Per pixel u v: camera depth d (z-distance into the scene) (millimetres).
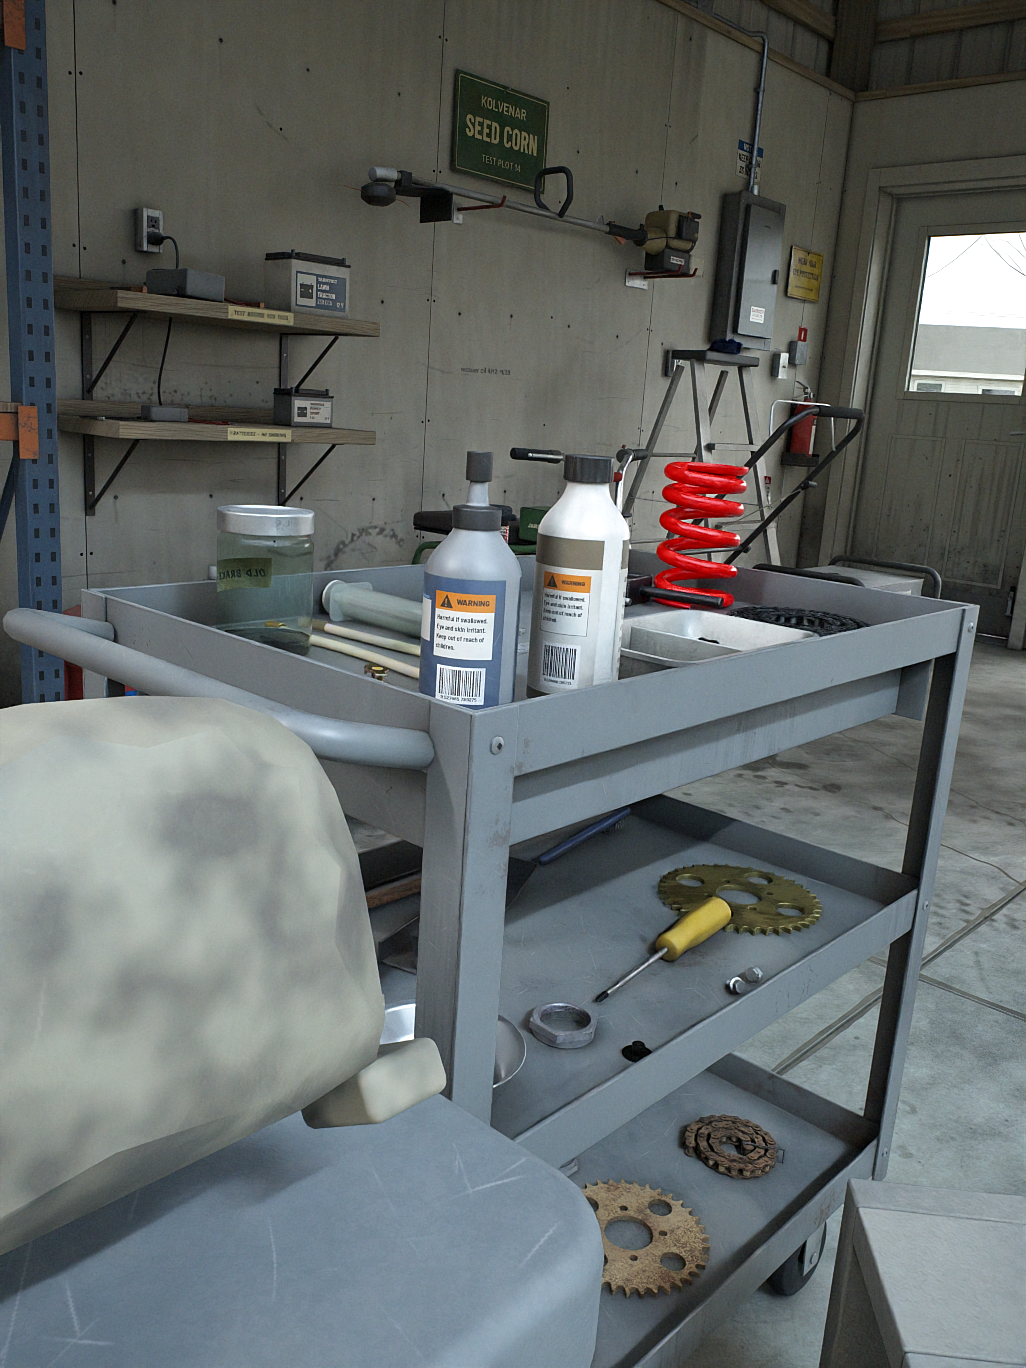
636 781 802
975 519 5437
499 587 676
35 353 2282
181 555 3270
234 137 3122
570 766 741
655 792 823
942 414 5479
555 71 3951
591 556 712
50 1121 160
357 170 3438
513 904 1149
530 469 4280
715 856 1310
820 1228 1251
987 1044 1811
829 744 3456
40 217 2235
